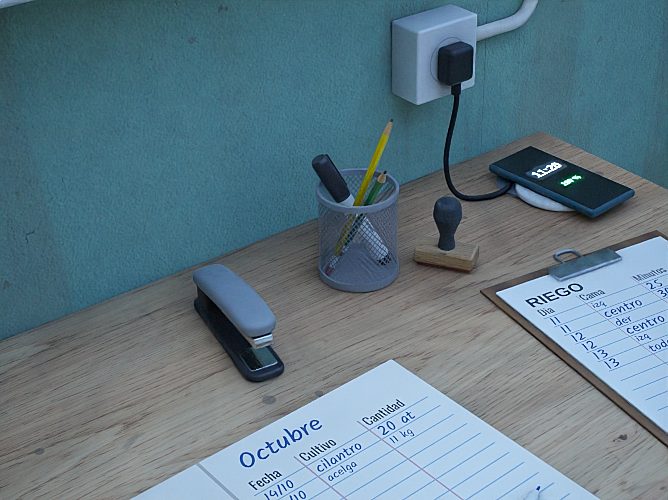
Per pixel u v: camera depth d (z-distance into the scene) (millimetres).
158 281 1191
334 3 1189
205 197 1192
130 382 1050
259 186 1230
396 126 1315
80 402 1027
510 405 1008
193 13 1093
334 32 1205
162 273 1199
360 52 1237
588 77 1485
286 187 1253
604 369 1039
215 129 1164
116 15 1045
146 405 1021
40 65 1021
